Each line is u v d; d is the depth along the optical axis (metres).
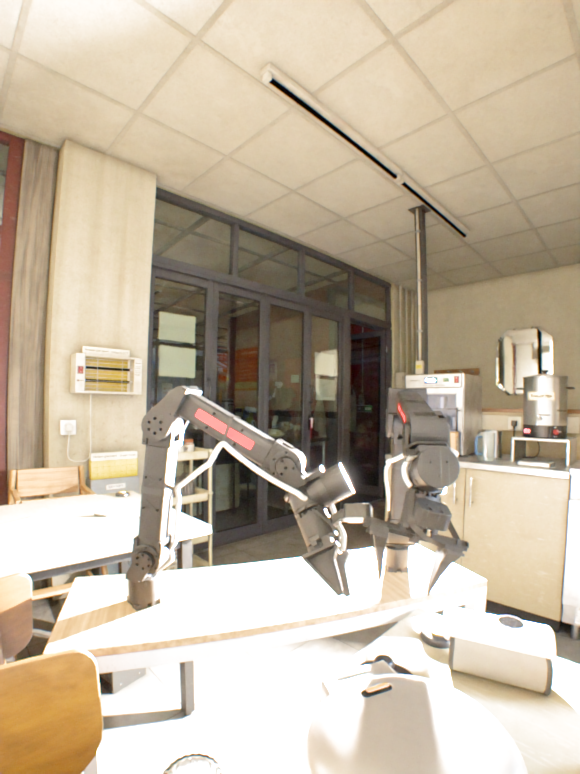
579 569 1.684
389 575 0.904
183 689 1.314
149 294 2.516
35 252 2.145
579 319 3.846
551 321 4.046
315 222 3.264
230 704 1.385
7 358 2.076
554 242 3.380
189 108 1.913
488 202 2.777
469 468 2.107
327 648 1.762
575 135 1.969
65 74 1.653
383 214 3.074
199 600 0.773
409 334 5.155
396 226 3.280
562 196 2.605
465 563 2.119
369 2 1.329
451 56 1.548
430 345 5.113
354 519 0.670
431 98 1.802
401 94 1.789
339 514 0.687
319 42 1.514
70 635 0.620
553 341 4.033
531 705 0.489
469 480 2.123
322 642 1.812
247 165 2.441
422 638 0.658
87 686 0.513
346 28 1.444
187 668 1.314
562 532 1.772
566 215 2.871
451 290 4.896
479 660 0.534
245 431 0.709
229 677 1.543
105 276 2.309
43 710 0.480
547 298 4.073
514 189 2.572
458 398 2.342
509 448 2.467
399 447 0.884
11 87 1.705
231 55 1.585
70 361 2.178
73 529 1.230
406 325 5.035
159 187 2.694
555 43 1.436
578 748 0.413
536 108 1.806
